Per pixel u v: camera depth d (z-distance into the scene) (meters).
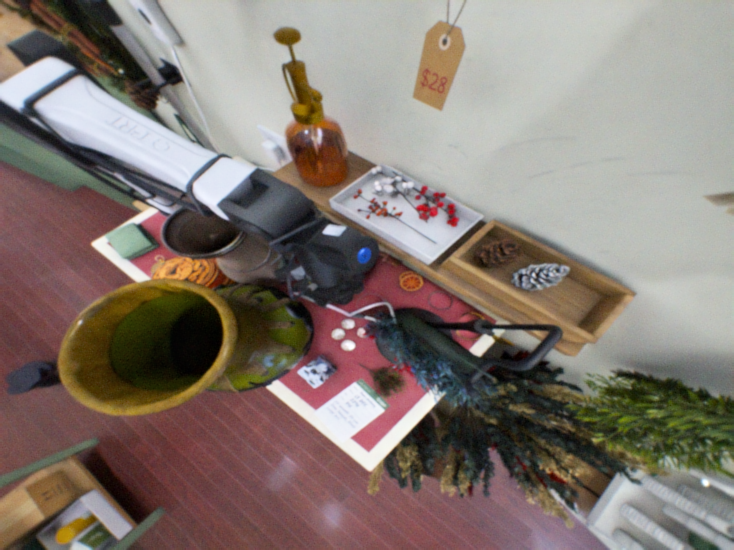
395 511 1.004
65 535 0.822
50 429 1.116
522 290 0.292
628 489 0.683
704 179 0.163
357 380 0.495
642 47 0.132
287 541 0.978
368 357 0.509
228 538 0.983
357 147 0.357
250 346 0.267
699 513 0.583
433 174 0.312
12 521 0.829
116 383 0.219
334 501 1.017
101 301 0.221
